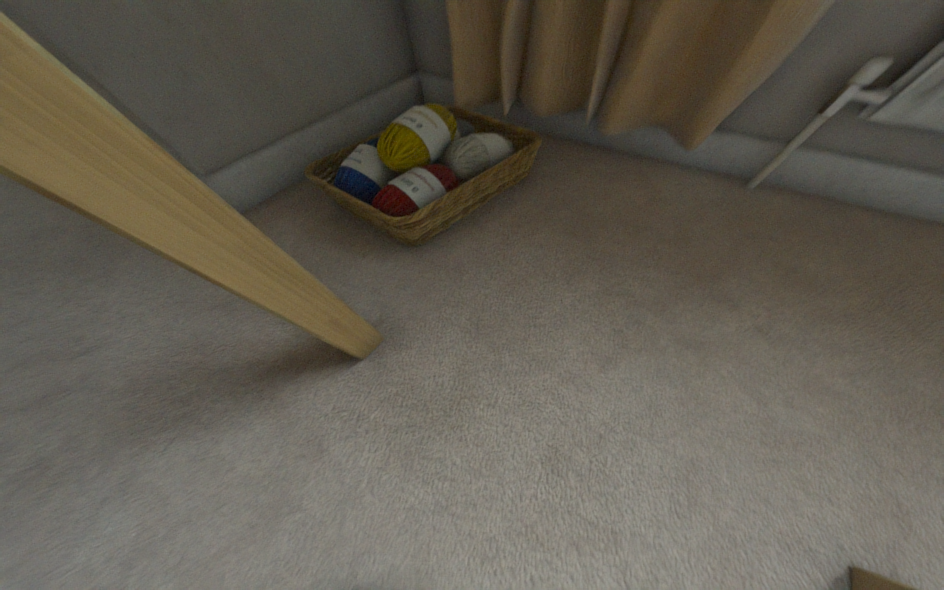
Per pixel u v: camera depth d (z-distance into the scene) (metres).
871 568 0.250
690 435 0.310
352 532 0.269
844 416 0.318
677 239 0.467
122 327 0.393
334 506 0.280
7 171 0.098
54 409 0.335
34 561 0.261
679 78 0.463
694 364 0.352
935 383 0.335
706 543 0.261
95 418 0.329
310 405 0.333
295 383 0.347
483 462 0.299
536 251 0.457
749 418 0.318
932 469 0.289
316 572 0.254
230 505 0.282
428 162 0.459
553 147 0.620
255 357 0.366
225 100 0.433
